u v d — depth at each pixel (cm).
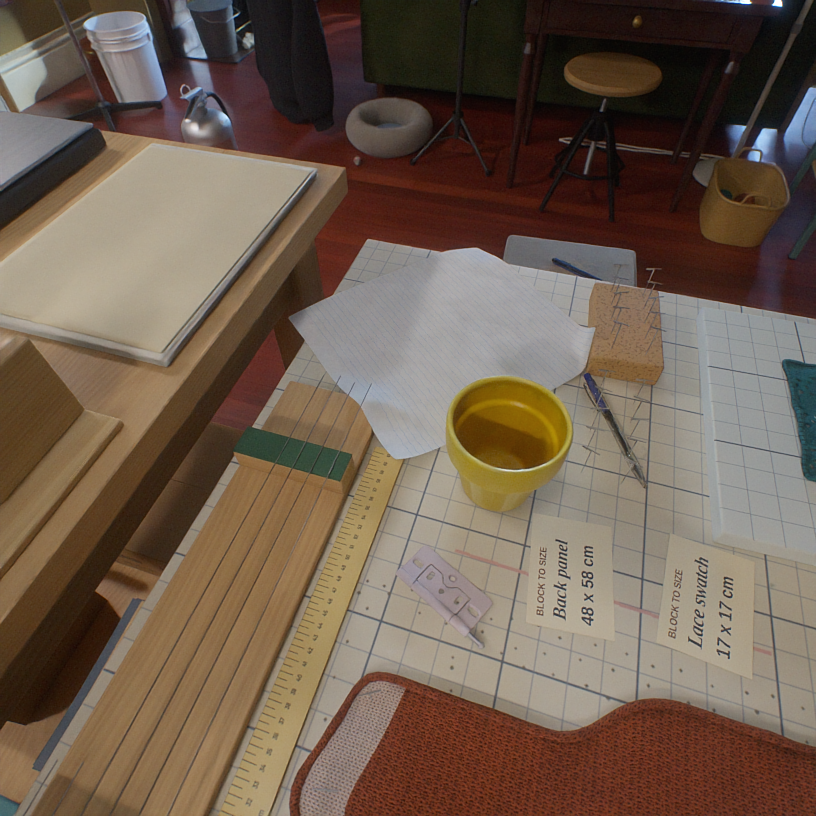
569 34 183.5
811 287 189.2
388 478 51.2
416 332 64.1
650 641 42.2
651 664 41.1
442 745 37.6
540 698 39.8
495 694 40.0
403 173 242.6
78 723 39.3
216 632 42.0
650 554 46.6
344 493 49.5
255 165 67.2
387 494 50.1
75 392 46.1
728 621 42.9
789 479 48.7
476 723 38.3
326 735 37.8
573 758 37.1
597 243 207.4
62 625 46.8
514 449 51.5
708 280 192.5
